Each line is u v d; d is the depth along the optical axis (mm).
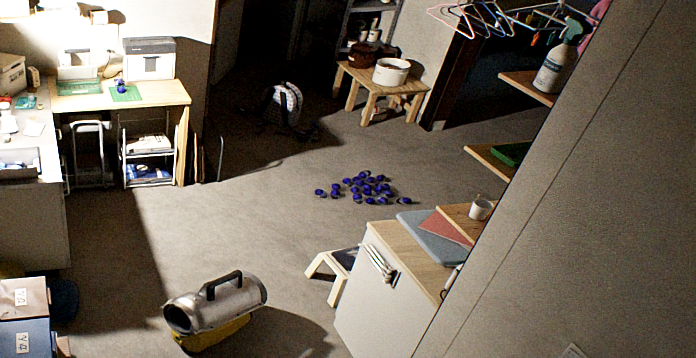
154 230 3886
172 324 2968
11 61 3760
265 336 3127
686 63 1285
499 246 1892
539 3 5707
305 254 3669
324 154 4657
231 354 3031
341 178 4371
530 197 1747
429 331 2311
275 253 3680
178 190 4268
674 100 1319
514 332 1872
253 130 4996
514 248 1831
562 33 1675
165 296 3382
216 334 2990
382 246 2614
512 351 1890
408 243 2580
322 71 5785
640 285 1447
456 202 4103
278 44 6301
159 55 3922
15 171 2980
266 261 3619
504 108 5274
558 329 1703
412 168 4472
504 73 1844
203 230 3880
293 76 5910
